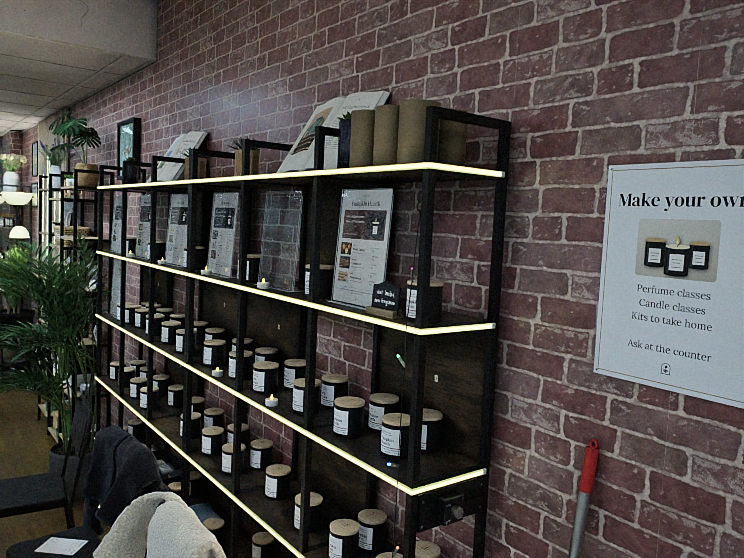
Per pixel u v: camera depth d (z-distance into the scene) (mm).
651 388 1193
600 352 1273
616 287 1243
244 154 1983
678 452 1153
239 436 2060
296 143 2043
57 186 4781
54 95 4638
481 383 1508
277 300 2311
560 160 1351
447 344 1600
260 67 2450
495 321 1458
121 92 3945
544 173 1385
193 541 1664
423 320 1327
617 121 1244
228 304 2651
